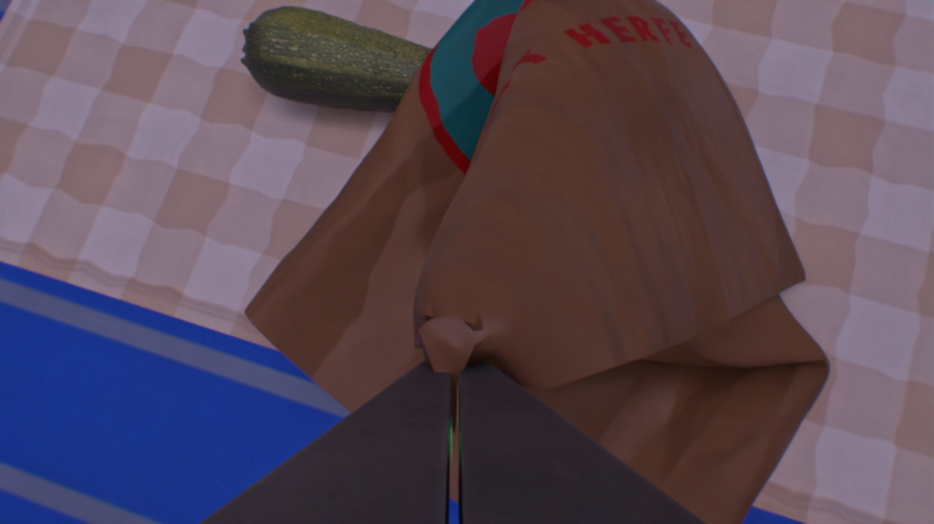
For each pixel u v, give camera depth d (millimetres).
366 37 267
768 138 279
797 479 245
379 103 274
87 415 272
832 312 259
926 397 248
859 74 283
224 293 280
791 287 262
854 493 242
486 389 99
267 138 297
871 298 259
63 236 292
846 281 261
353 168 290
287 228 285
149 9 319
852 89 281
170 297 281
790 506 243
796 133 278
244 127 299
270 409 267
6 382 278
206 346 276
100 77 311
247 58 274
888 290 259
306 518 54
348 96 272
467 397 94
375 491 60
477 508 56
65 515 263
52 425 272
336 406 265
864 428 247
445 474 64
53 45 318
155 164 298
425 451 71
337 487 61
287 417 266
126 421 270
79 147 303
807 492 243
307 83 270
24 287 289
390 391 97
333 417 264
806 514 241
